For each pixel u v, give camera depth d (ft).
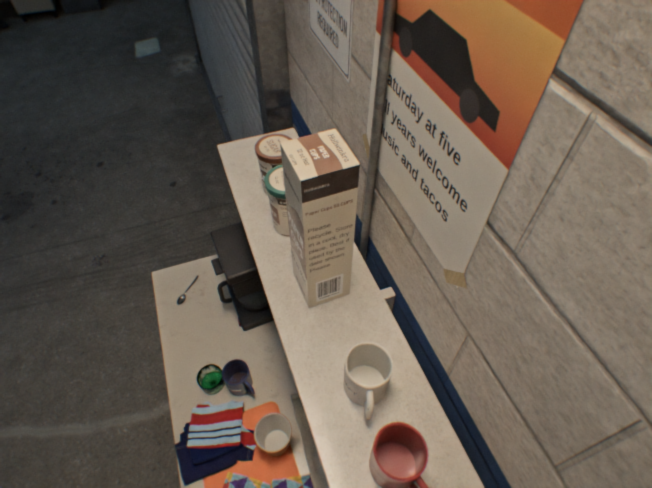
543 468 1.909
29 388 7.520
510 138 1.522
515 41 1.380
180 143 11.740
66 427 7.105
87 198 10.438
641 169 1.106
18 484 6.593
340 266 2.716
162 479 6.612
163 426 7.098
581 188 1.298
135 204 10.299
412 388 2.604
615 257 1.251
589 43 1.147
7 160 11.340
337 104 3.185
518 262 1.678
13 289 8.809
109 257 9.304
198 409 4.275
